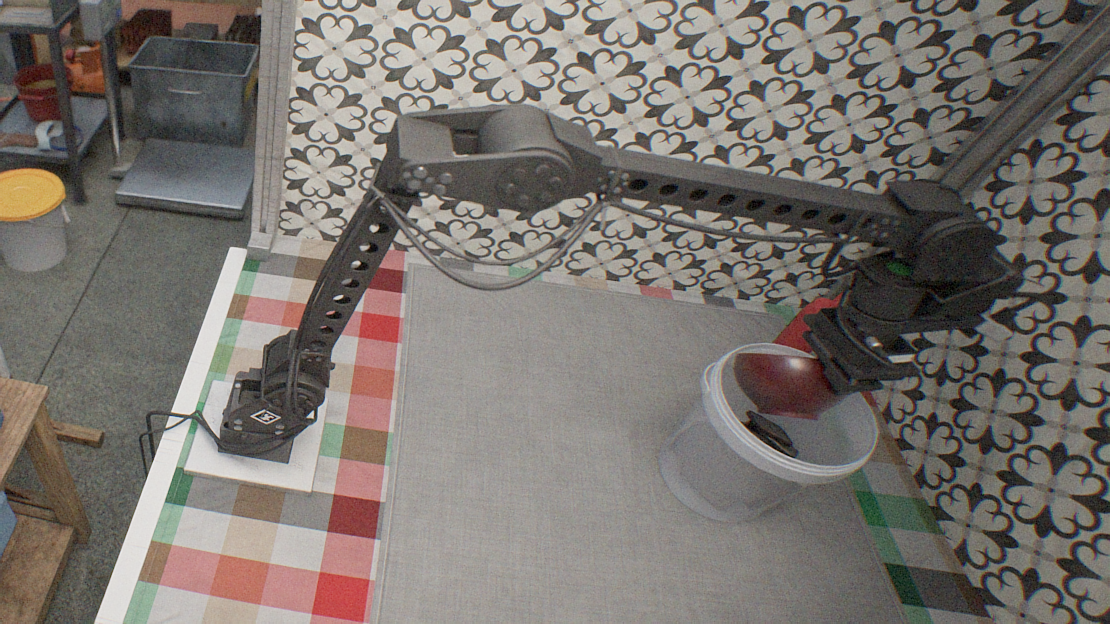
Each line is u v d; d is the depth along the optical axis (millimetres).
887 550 771
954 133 821
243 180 2677
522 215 1117
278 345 824
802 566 764
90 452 1885
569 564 793
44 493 1741
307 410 810
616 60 888
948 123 814
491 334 1083
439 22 915
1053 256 714
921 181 540
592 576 778
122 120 2966
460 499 870
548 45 899
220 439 890
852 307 607
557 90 944
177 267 2434
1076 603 622
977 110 791
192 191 2627
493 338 1077
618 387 997
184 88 2769
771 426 833
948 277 527
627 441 924
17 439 1120
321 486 893
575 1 845
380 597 775
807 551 778
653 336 1071
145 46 2895
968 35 731
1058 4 683
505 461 910
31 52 3452
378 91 1015
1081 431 652
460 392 1000
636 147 976
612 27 857
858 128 856
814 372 663
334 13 941
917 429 861
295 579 797
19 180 2357
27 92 2655
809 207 523
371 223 617
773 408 705
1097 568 611
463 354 1054
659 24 836
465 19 903
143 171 2725
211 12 4076
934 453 824
